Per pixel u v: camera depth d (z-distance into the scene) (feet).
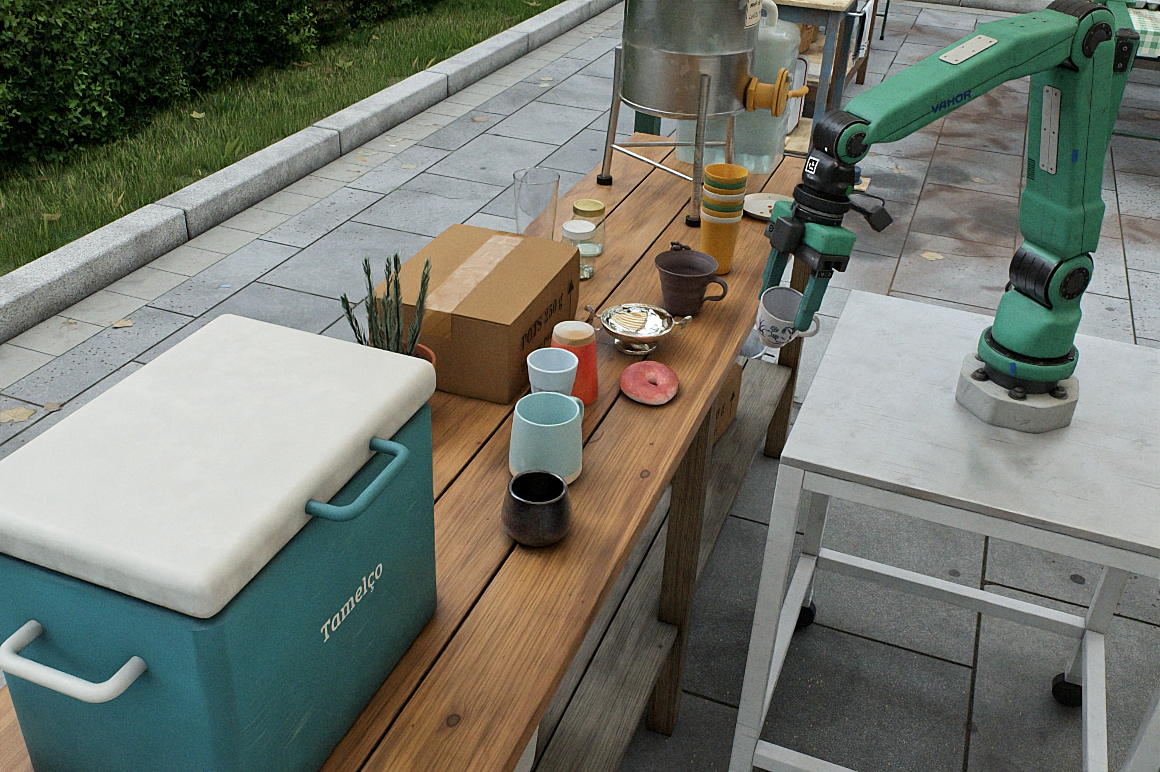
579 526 4.382
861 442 5.058
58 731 3.057
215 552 2.610
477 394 5.167
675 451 4.872
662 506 7.346
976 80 4.182
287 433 3.058
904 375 5.618
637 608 6.476
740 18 6.668
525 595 4.018
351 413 3.161
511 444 4.584
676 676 6.553
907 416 5.273
